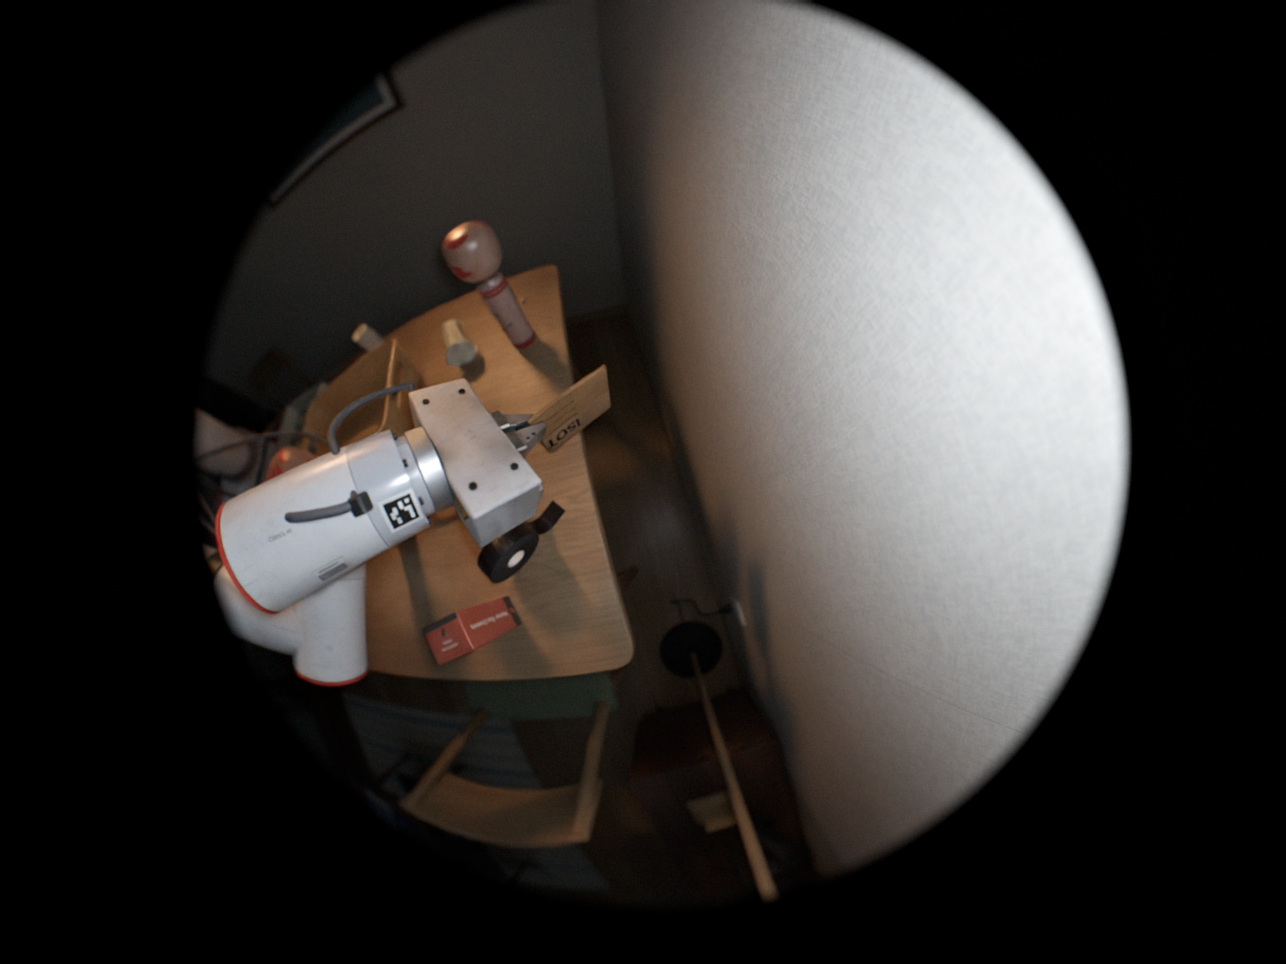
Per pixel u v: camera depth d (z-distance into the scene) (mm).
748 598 523
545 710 448
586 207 798
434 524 345
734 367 330
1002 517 64
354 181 308
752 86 94
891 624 139
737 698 669
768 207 159
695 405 573
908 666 116
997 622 59
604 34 204
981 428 73
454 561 328
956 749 52
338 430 387
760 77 83
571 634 303
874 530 156
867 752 140
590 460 1118
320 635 92
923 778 64
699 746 484
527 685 466
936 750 66
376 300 730
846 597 195
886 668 139
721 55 89
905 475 123
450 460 158
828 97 61
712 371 413
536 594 320
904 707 110
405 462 130
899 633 130
